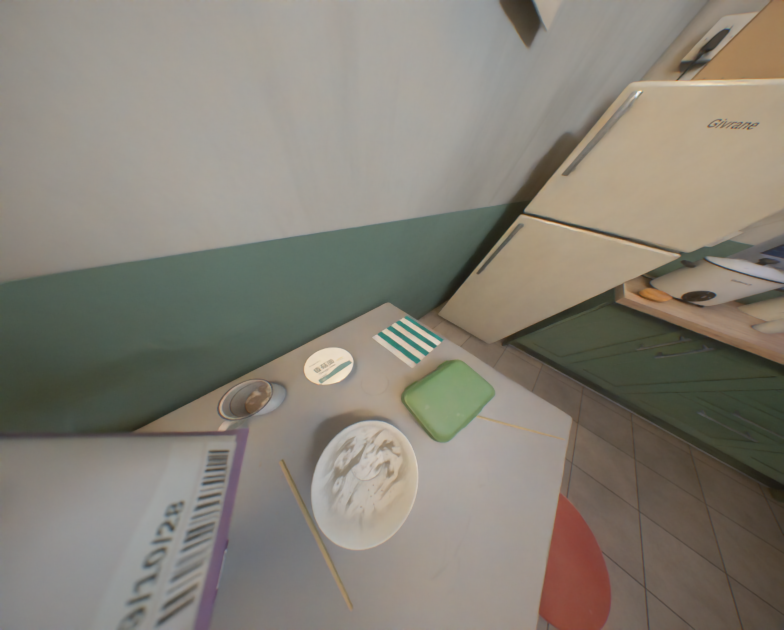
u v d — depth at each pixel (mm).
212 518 88
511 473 330
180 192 148
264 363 434
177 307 211
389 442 322
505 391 451
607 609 371
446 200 417
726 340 619
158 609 61
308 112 161
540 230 701
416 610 219
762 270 608
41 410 200
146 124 117
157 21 97
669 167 451
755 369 646
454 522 277
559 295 810
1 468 53
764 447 768
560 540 436
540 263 776
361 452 318
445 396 358
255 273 243
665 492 839
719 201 438
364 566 238
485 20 197
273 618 205
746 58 385
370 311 608
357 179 238
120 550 60
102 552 58
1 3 77
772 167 378
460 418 331
